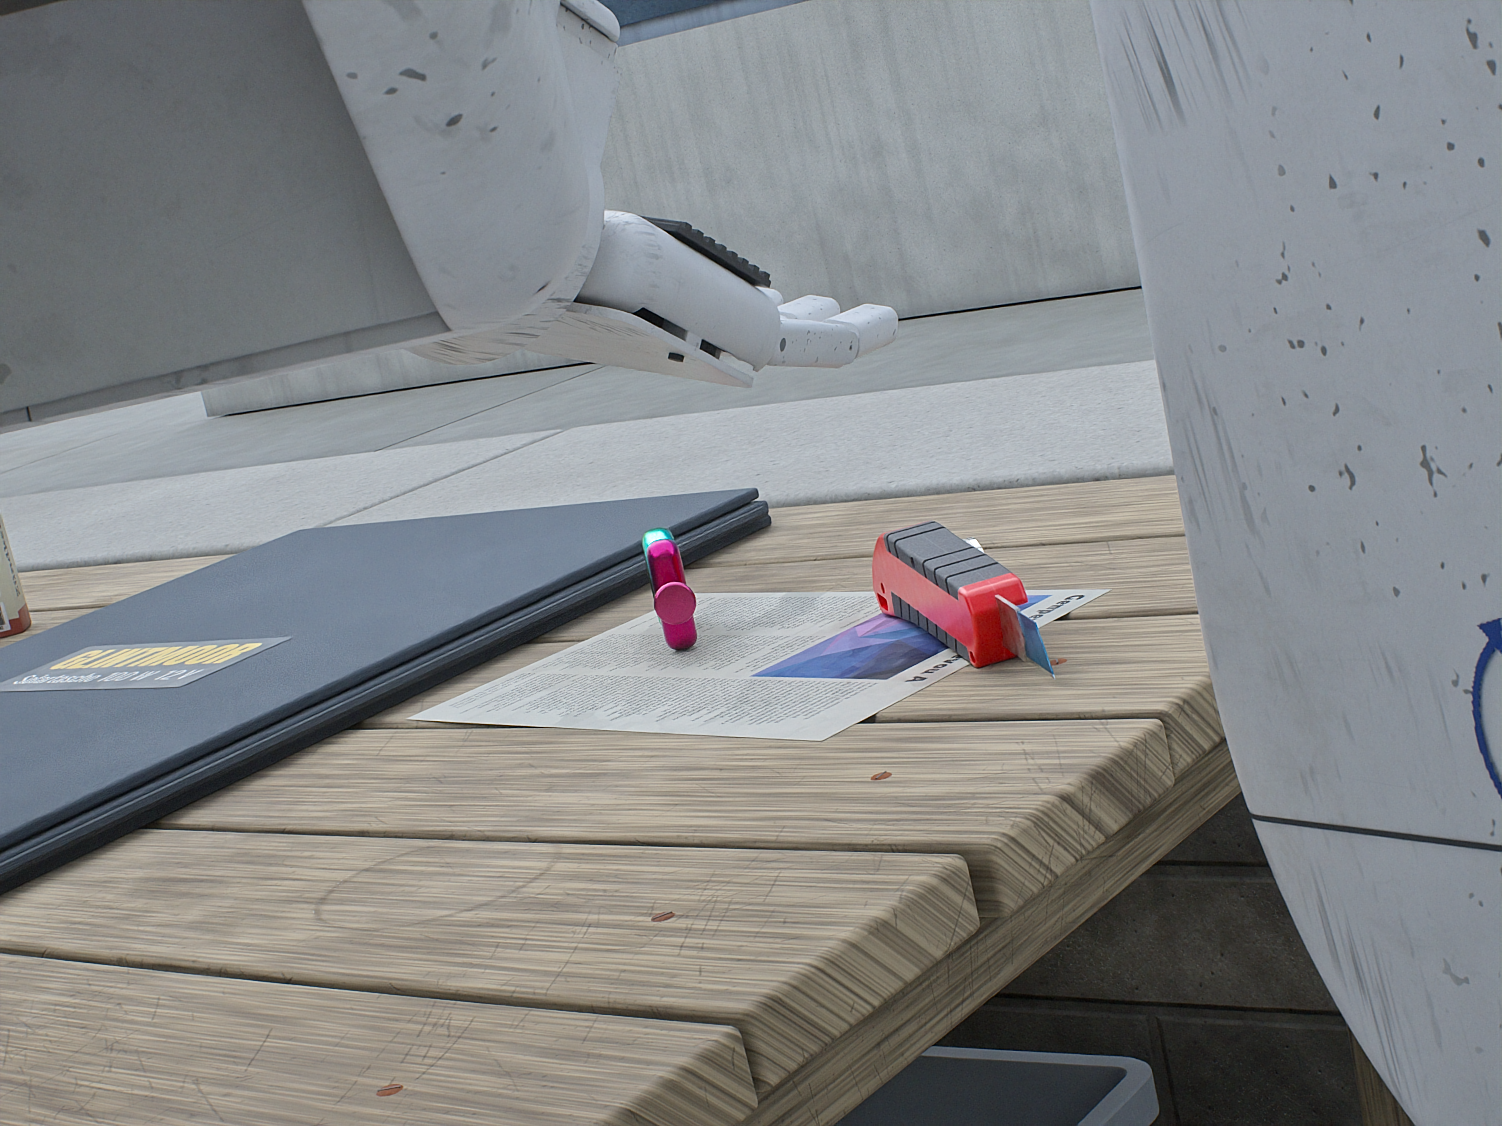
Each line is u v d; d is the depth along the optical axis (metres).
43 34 0.244
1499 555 0.256
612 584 1.138
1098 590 0.958
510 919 0.730
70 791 0.930
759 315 0.678
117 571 1.605
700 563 1.191
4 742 1.048
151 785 0.941
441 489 1.663
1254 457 0.297
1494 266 0.243
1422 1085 0.300
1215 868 1.274
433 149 0.216
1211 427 0.304
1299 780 0.308
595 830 0.800
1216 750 0.934
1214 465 0.306
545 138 0.228
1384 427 0.270
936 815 0.736
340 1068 0.640
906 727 0.835
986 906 0.708
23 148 0.246
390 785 0.913
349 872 0.814
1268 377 0.289
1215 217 0.289
